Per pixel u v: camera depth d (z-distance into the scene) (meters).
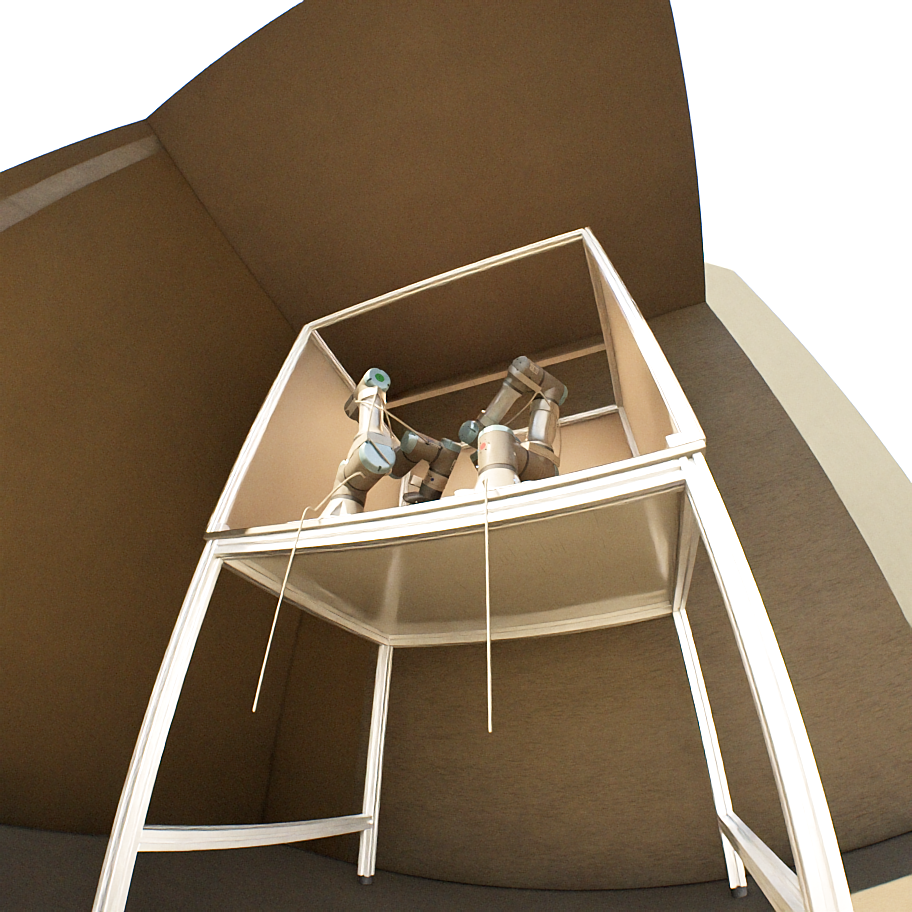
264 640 1.593
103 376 1.271
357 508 0.936
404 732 1.308
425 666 1.494
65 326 1.154
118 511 1.188
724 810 0.719
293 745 1.363
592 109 1.726
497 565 0.943
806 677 0.963
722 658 1.128
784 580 1.213
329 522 0.817
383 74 1.625
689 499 0.625
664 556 0.944
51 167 1.145
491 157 1.893
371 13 1.446
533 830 0.934
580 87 1.661
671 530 0.843
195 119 1.685
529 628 1.322
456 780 1.124
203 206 1.990
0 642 0.674
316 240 2.172
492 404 1.068
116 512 1.179
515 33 1.514
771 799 0.760
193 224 1.896
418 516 0.766
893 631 0.914
